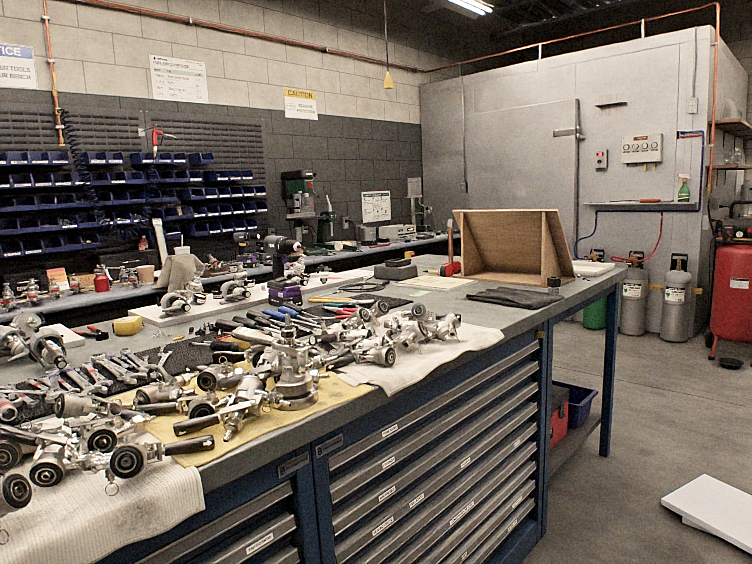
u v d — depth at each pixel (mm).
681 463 2188
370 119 4861
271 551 893
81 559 578
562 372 3357
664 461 2215
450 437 1304
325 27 4335
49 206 2746
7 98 2701
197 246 3638
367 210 4946
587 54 4100
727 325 3301
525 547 1676
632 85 3902
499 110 4662
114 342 1375
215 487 725
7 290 2338
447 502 1282
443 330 1205
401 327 1185
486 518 1511
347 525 1001
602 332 4191
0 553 527
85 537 581
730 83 4312
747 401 2743
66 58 2898
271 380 1033
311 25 4221
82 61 2965
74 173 2992
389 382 991
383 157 5050
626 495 1992
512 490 1566
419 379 1040
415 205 5506
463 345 1197
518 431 1611
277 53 4000
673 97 3715
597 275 1969
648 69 3800
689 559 1617
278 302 1701
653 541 1718
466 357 1210
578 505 1952
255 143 3923
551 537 1780
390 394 971
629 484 2064
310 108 4302
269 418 855
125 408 851
